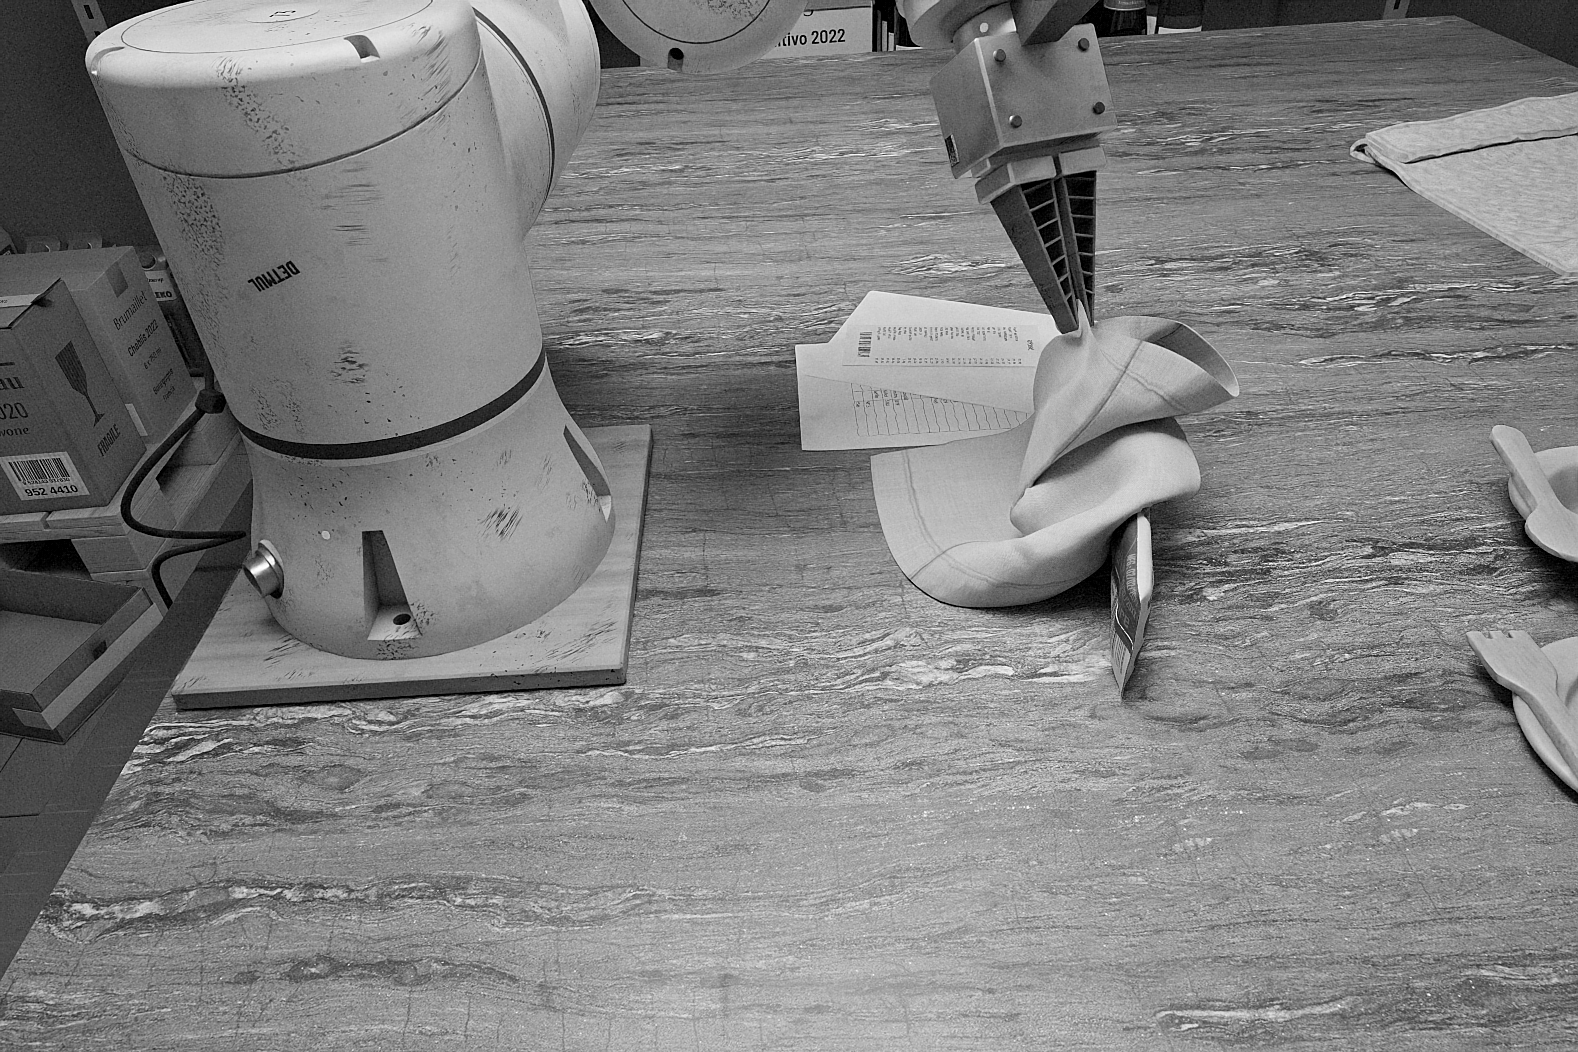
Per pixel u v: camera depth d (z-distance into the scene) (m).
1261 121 1.176
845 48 1.856
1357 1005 0.393
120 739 0.535
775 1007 0.404
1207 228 0.955
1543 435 0.675
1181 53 1.406
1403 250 0.898
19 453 1.747
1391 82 1.262
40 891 0.466
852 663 0.547
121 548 1.845
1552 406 0.700
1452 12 2.180
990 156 0.537
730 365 0.801
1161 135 1.156
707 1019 0.402
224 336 0.469
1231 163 1.079
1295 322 0.809
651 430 0.715
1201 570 0.590
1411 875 0.434
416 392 0.486
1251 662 0.533
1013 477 0.664
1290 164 1.069
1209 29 2.178
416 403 0.489
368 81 0.413
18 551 1.917
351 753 0.516
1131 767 0.485
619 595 0.577
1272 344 0.784
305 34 0.420
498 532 0.538
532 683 0.539
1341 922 0.420
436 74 0.434
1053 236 0.555
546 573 0.559
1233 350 0.780
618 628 0.556
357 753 0.516
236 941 0.438
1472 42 1.376
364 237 0.440
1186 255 0.913
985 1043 0.389
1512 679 0.492
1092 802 0.471
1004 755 0.494
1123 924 0.424
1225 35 1.465
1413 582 0.573
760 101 1.333
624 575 0.590
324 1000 0.416
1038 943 0.419
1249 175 1.051
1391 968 0.404
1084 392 0.554
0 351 1.639
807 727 0.514
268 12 0.456
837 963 0.417
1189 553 0.602
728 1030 0.398
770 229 1.005
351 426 0.486
